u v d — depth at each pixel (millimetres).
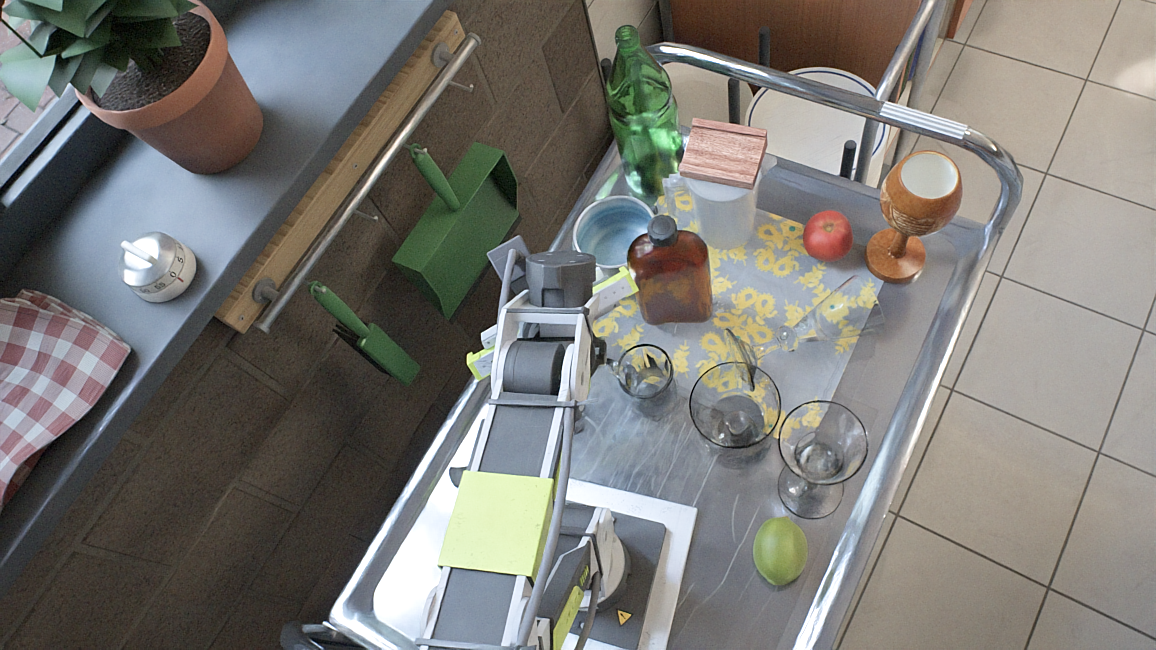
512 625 548
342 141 966
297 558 1484
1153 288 1792
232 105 891
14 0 770
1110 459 1664
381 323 1419
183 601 1257
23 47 747
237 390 1174
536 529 587
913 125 969
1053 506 1647
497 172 1359
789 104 1620
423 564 1003
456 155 1412
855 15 1566
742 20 1736
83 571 1056
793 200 1122
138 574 1146
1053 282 1836
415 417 1654
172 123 848
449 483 1040
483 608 560
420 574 998
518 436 640
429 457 1050
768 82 1029
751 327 1056
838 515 945
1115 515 1620
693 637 918
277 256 1081
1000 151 949
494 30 1362
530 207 1720
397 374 1278
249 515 1315
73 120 948
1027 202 1925
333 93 967
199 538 1232
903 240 1005
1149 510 1613
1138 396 1705
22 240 937
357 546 1661
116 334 870
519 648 525
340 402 1407
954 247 1055
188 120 854
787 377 1020
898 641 1595
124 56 787
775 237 1103
